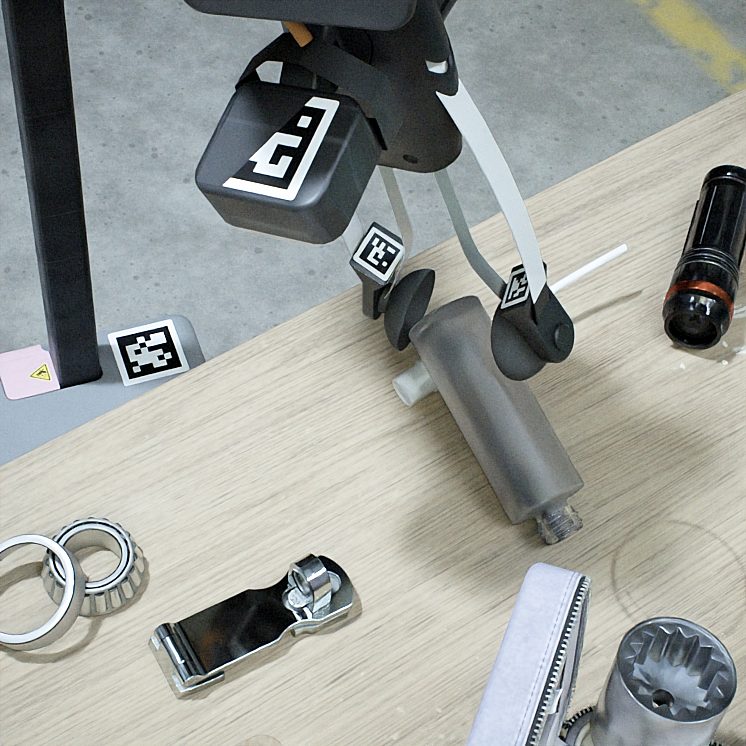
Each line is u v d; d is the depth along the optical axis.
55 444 0.728
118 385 1.416
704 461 0.752
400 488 0.730
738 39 1.989
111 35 1.902
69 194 1.221
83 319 1.346
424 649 0.684
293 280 1.707
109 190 1.760
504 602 0.700
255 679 0.669
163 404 0.746
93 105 1.833
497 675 0.539
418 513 0.723
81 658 0.668
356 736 0.658
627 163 0.861
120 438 0.733
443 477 0.735
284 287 1.701
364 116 0.545
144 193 1.762
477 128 0.603
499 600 0.700
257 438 0.739
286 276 1.710
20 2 1.061
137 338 1.448
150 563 0.697
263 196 0.538
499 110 1.882
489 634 0.690
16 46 1.091
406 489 0.730
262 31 1.927
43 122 1.153
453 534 0.718
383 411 0.754
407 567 0.706
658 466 0.748
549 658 0.542
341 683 0.671
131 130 1.815
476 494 0.731
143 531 0.706
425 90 0.580
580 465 0.745
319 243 0.550
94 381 1.416
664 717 0.584
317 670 0.674
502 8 1.986
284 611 0.677
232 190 0.544
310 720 0.661
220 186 0.546
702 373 0.782
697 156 0.869
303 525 0.714
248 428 0.742
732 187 0.816
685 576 0.715
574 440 0.753
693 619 0.703
